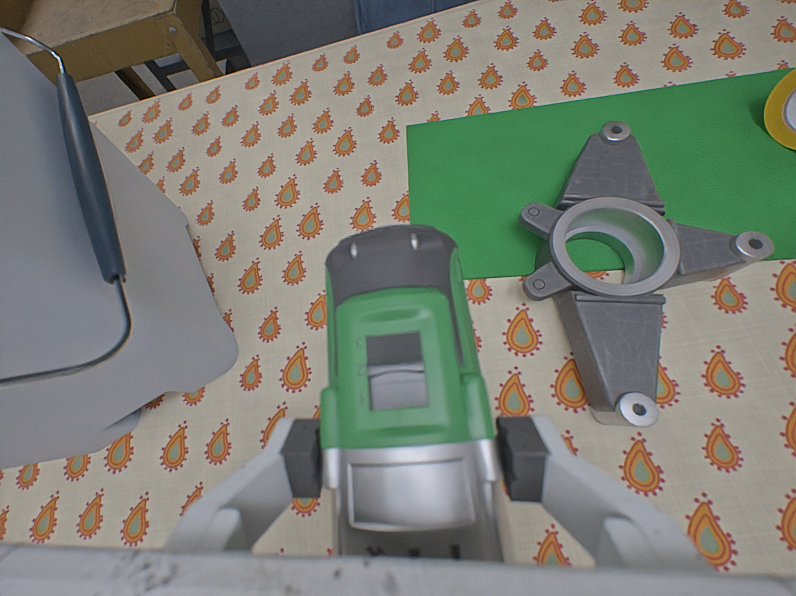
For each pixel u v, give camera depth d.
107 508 0.323
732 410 0.257
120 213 0.264
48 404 0.225
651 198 0.279
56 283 0.166
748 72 0.353
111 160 0.304
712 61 0.366
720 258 0.253
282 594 0.052
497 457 0.087
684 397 0.266
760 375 0.261
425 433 0.085
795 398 0.252
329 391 0.100
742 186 0.310
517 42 0.431
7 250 0.146
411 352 0.095
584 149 0.308
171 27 0.543
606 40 0.404
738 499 0.239
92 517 0.323
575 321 0.266
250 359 0.349
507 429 0.093
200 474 0.318
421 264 0.106
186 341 0.267
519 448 0.086
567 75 0.397
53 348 0.183
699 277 0.268
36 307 0.159
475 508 0.081
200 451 0.325
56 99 0.267
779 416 0.251
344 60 0.483
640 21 0.404
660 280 0.250
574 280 0.263
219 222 0.422
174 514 0.310
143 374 0.259
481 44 0.442
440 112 0.415
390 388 0.093
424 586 0.052
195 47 0.577
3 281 0.144
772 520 0.232
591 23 0.418
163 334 0.241
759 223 0.296
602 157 0.301
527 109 0.386
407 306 0.097
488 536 0.086
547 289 0.270
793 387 0.255
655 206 0.275
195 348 0.280
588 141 0.310
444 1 0.609
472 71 0.428
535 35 0.429
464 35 0.454
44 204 0.184
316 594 0.052
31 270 0.154
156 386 0.288
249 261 0.392
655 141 0.342
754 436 0.249
